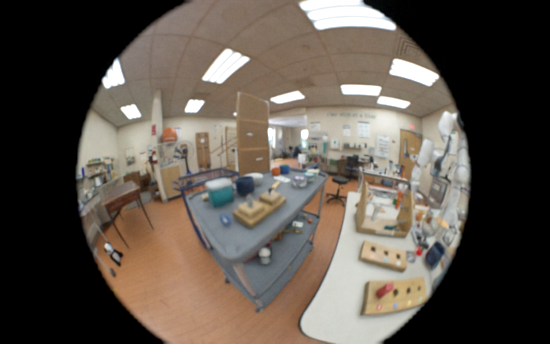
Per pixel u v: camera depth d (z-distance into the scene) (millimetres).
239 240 235
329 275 203
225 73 1551
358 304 87
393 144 2281
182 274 563
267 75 1859
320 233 1261
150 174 2687
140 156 2184
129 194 608
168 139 1750
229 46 796
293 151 10225
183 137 3665
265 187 582
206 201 419
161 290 268
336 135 3684
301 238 649
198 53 717
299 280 687
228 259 173
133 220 907
